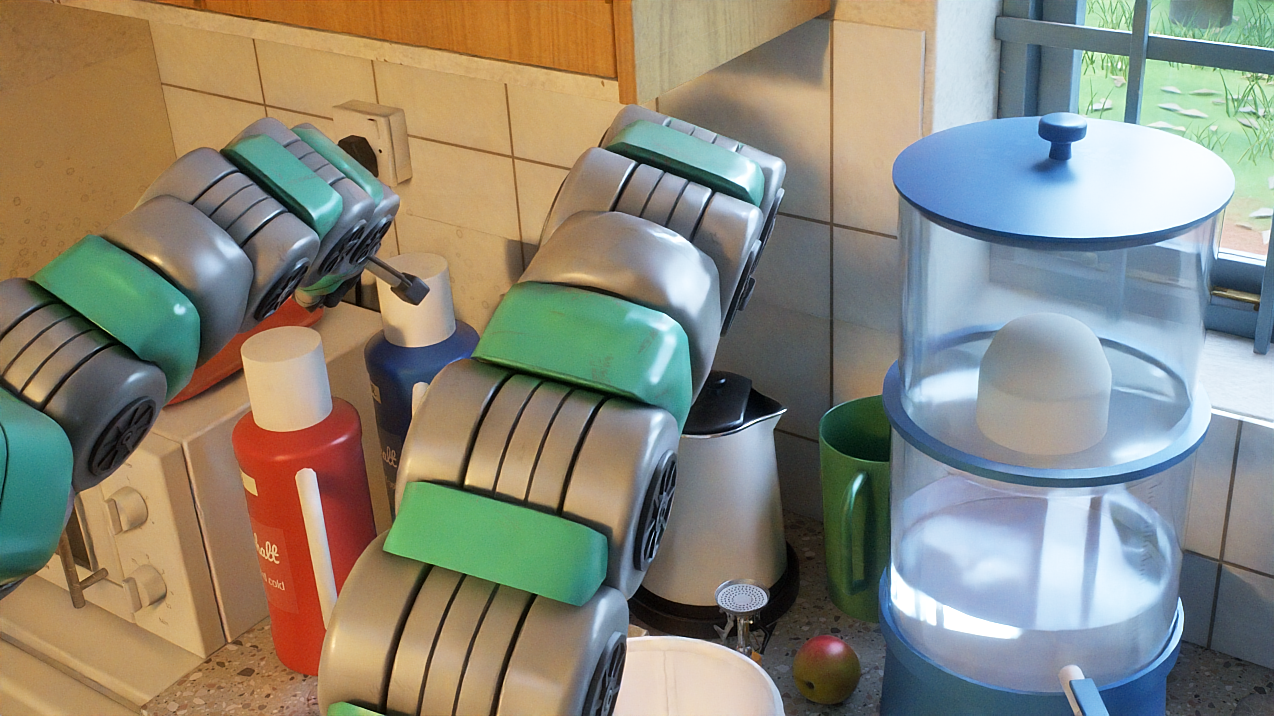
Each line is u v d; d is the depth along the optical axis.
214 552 1.554
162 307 0.822
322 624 1.444
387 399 1.520
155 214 0.856
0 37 1.822
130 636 1.644
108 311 0.810
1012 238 1.038
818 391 1.587
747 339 1.614
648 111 0.771
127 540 1.569
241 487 1.564
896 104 1.397
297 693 1.454
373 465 1.721
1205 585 1.414
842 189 1.468
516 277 1.780
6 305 0.794
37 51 1.866
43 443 0.581
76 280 0.815
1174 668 1.419
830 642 1.384
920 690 1.263
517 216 1.738
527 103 1.659
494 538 0.568
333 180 0.961
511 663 0.551
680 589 1.486
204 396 1.565
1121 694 1.196
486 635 0.556
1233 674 1.408
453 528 0.571
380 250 1.901
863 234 1.475
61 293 0.808
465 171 1.757
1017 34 1.446
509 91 1.667
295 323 1.695
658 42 1.184
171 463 1.482
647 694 1.324
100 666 1.602
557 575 0.561
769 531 1.489
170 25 1.961
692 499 1.446
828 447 1.435
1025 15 1.448
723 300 0.676
